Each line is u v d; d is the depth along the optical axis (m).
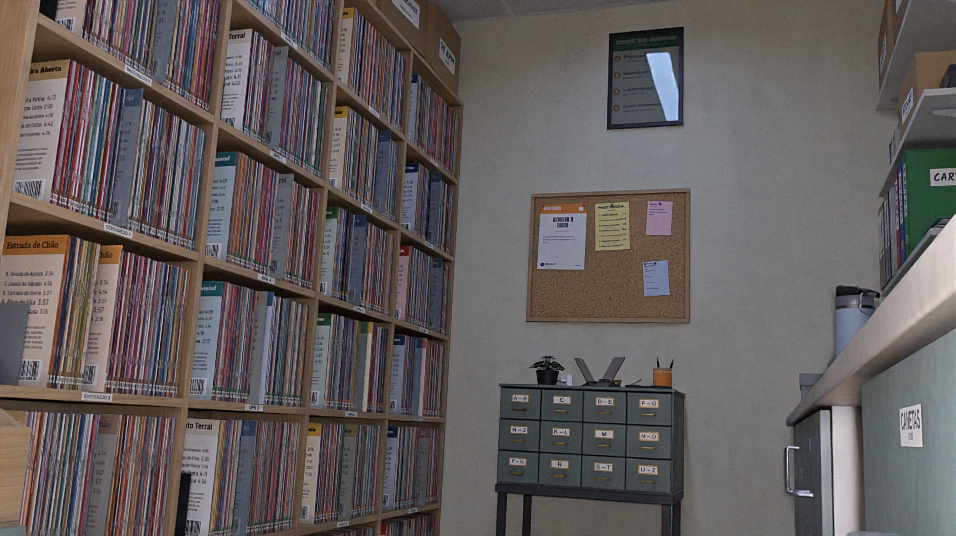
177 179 2.115
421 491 3.538
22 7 1.680
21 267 1.807
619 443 3.170
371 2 3.131
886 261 3.164
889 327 0.529
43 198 1.749
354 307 2.983
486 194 3.984
